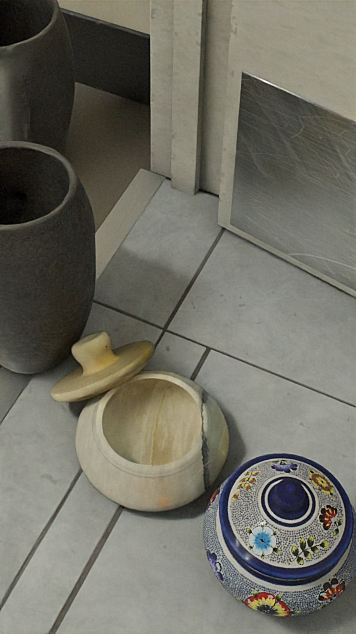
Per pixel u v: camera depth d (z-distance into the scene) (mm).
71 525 862
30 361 923
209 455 855
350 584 823
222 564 774
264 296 1021
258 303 1015
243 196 1019
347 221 947
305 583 757
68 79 1044
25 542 853
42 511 871
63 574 834
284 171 960
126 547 848
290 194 974
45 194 936
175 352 978
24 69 988
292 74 883
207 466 852
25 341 893
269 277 1037
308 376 957
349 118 872
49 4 1039
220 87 1010
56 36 1003
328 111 880
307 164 935
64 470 897
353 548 777
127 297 1024
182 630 801
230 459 901
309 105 890
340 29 821
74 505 875
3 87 979
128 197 1114
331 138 897
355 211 932
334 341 983
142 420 917
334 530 758
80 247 857
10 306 857
